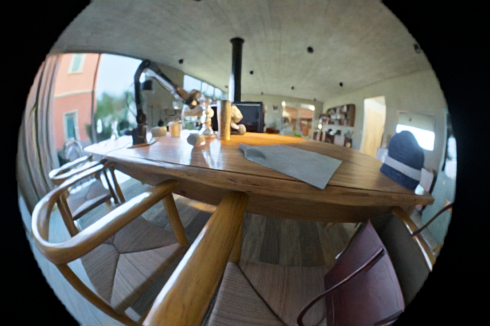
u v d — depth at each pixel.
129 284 0.173
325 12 0.493
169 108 3.322
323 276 0.244
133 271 0.225
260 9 0.864
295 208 0.278
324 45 1.387
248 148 0.347
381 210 0.192
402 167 0.150
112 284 0.144
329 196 0.178
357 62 1.336
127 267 0.232
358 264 0.125
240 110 2.255
